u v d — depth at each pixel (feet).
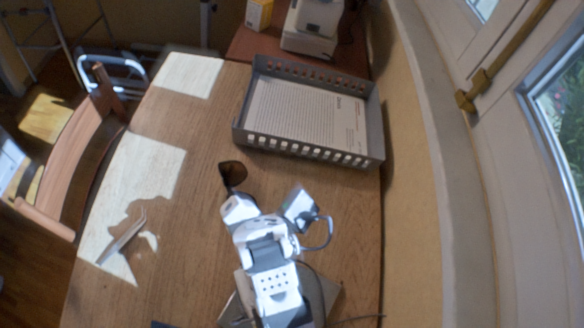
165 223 1.647
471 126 1.229
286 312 0.922
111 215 1.581
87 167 4.126
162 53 5.833
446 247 0.917
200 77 2.318
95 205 1.583
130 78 5.294
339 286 1.607
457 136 1.194
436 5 1.568
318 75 2.418
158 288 1.433
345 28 3.313
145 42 5.586
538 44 0.727
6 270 2.798
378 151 2.101
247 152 2.028
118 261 1.449
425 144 1.668
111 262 1.433
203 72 2.355
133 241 1.538
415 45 1.552
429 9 1.772
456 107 1.314
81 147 1.684
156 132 1.962
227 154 1.988
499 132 0.955
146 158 1.841
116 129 4.624
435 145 1.147
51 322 2.701
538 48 0.729
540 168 0.709
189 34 5.380
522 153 0.808
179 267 1.529
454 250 0.881
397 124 2.136
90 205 1.833
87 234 1.474
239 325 1.384
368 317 1.573
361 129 2.316
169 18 5.022
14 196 3.448
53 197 1.380
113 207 1.611
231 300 1.451
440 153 1.110
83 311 1.224
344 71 2.823
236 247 0.971
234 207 1.116
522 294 0.648
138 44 5.452
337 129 2.261
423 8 1.870
